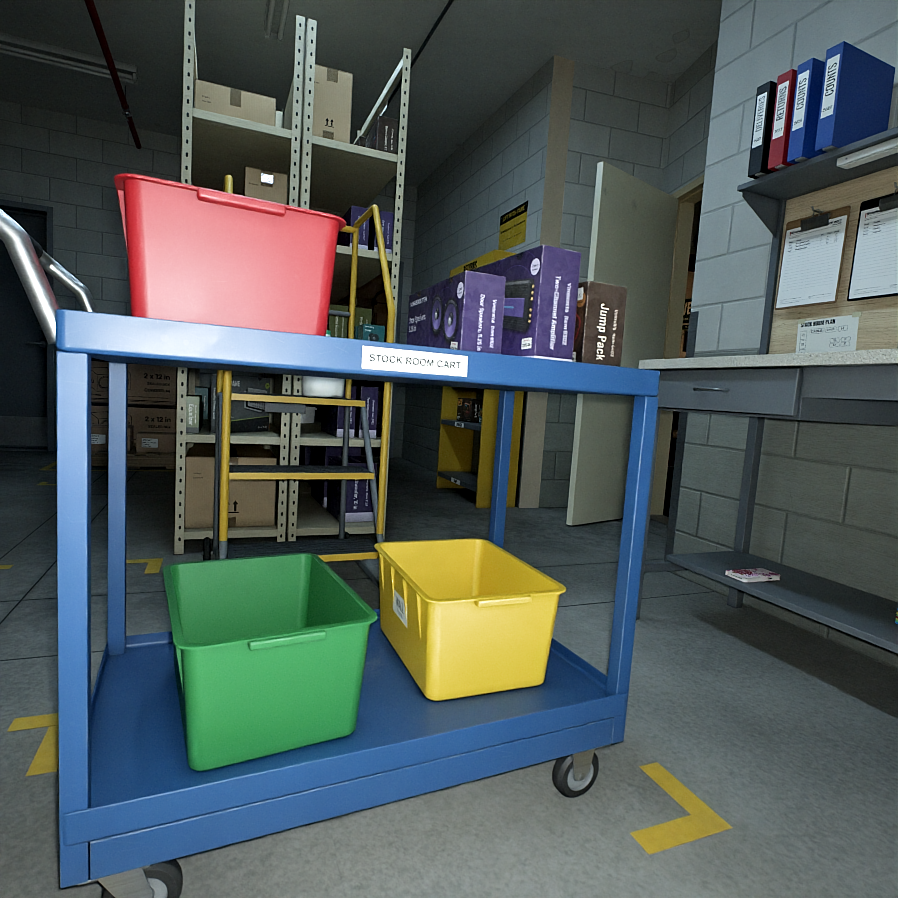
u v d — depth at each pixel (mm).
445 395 4490
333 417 2775
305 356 735
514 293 1068
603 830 1009
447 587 1398
